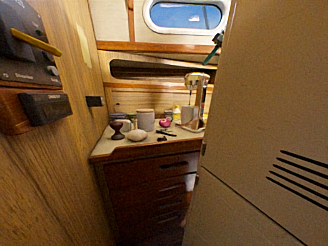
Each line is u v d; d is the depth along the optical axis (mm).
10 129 120
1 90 110
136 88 785
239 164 142
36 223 150
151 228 630
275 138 107
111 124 456
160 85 818
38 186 159
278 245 119
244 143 133
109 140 480
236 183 152
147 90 812
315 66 80
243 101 127
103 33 624
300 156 94
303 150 92
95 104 397
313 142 87
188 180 556
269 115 108
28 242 136
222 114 155
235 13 122
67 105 206
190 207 278
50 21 228
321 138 83
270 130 109
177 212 645
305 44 83
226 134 153
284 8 89
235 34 125
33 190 150
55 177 195
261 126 115
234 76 133
